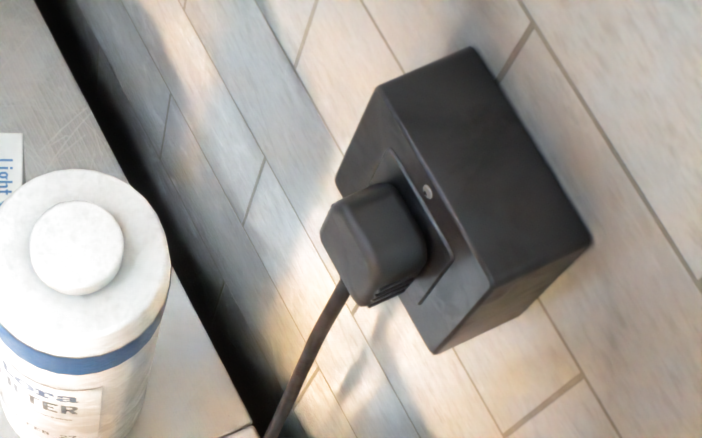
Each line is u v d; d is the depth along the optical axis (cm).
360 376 77.6
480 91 49.4
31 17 99.4
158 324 69.9
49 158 96.2
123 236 66.4
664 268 44.8
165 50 86.3
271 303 87.8
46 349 66.3
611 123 44.1
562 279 51.4
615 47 42.2
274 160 75.8
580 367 52.9
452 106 49.2
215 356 92.4
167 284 67.3
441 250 49.7
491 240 47.7
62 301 65.3
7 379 76.4
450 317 51.8
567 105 46.1
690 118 40.3
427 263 51.4
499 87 49.8
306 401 89.7
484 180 48.4
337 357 80.0
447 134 48.8
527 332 55.9
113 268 64.7
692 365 45.6
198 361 92.3
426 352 66.9
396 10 54.8
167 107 91.3
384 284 50.7
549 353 54.8
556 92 46.4
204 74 81.0
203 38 78.4
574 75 45.0
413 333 67.4
